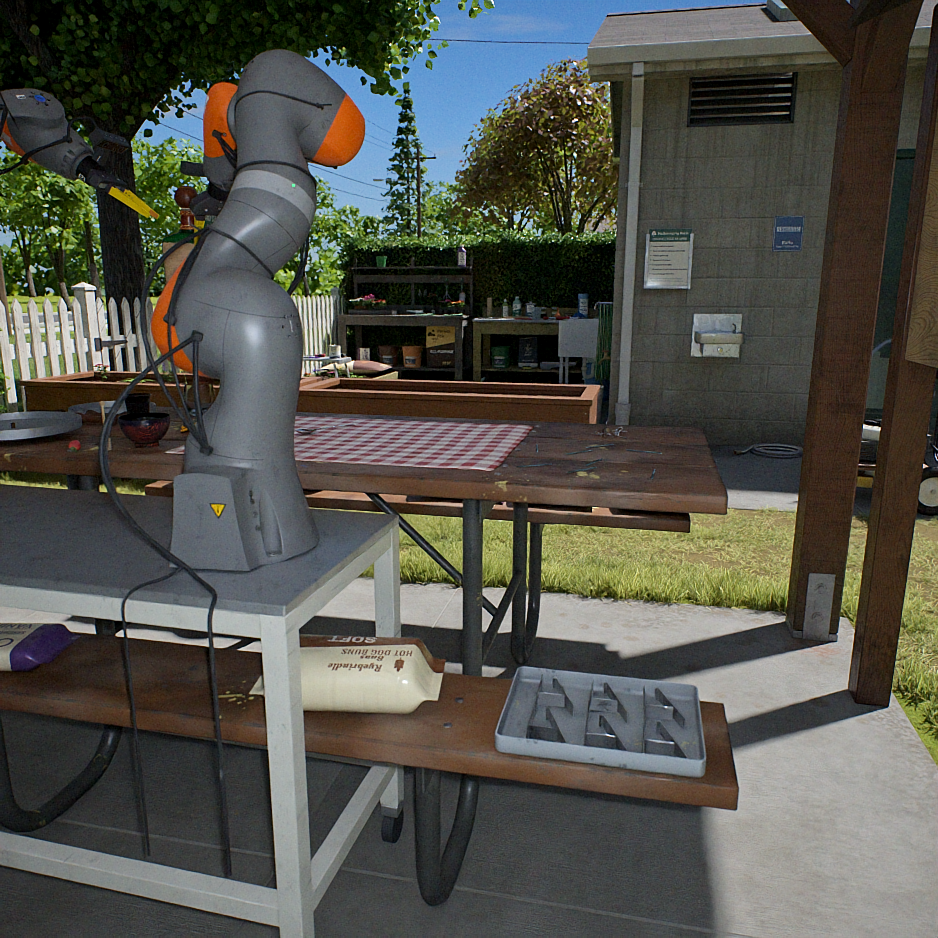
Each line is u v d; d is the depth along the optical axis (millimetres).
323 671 1211
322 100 1275
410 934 1370
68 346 4980
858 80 2162
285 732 1081
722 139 5332
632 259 5573
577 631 2596
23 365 4628
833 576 2477
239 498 1151
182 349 1160
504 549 3377
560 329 7189
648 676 2293
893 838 1616
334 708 1216
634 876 1508
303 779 1127
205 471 1140
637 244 5604
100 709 1267
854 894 1465
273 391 1168
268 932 1373
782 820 1670
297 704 1092
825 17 2167
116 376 5001
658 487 1425
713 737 1178
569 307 8983
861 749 1931
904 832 1634
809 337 5497
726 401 5714
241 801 1724
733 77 5318
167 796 1740
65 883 1484
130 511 1477
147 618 1099
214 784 1783
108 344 5345
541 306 9050
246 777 1810
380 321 8860
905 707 2143
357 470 1550
